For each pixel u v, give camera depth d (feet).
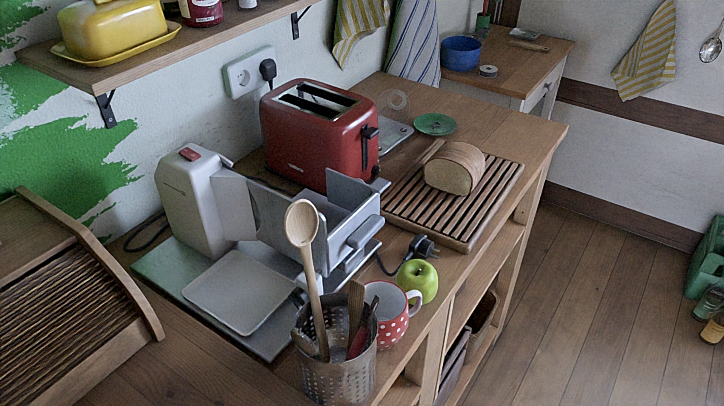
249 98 3.869
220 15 2.657
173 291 2.869
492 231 3.343
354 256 2.971
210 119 3.612
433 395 4.034
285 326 2.676
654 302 6.772
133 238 3.302
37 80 2.541
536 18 6.957
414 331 2.718
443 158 3.402
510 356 6.126
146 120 3.166
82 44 2.227
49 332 2.165
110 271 2.356
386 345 2.528
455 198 3.588
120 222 3.282
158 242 3.272
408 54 5.239
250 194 2.813
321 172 3.444
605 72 6.814
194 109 3.456
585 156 7.632
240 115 3.854
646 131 6.918
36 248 2.292
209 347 2.530
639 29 6.304
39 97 2.579
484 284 4.269
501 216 3.462
